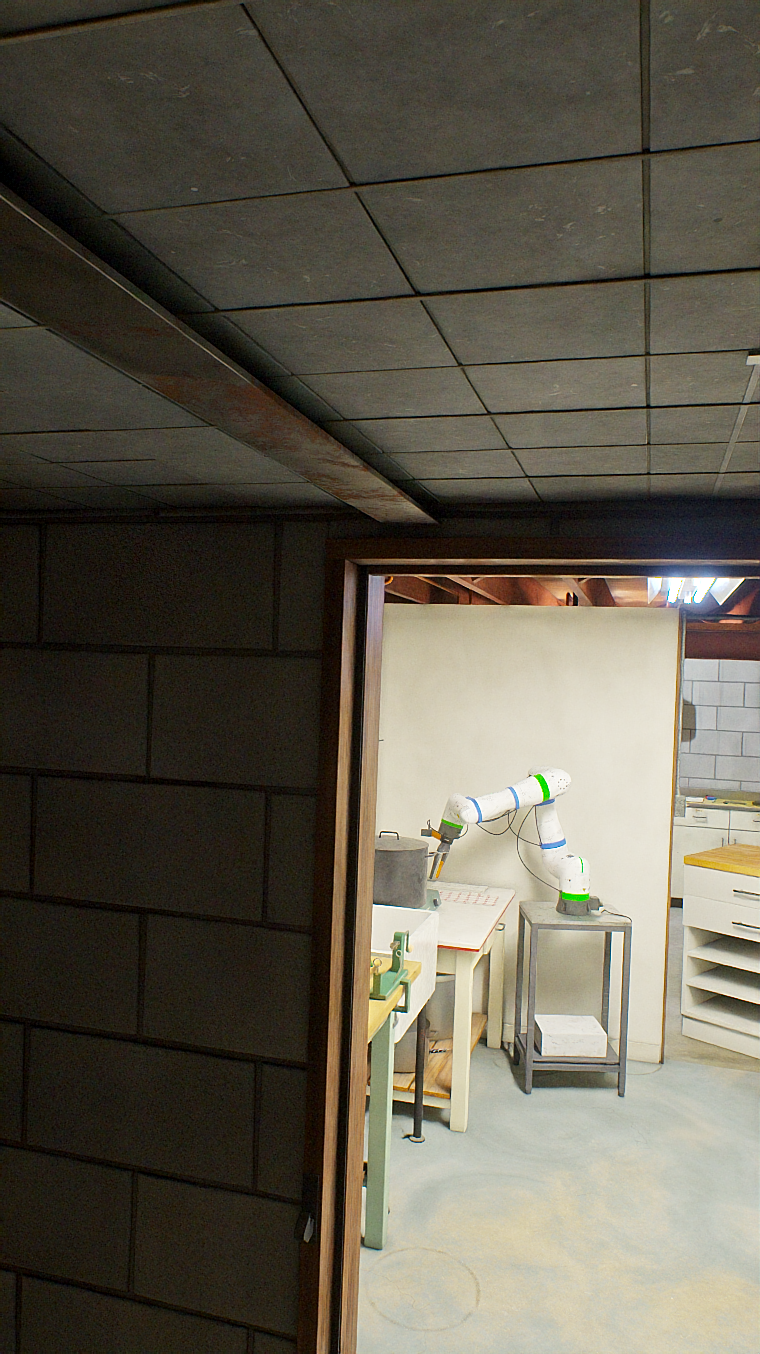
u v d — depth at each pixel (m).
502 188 0.473
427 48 0.369
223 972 1.450
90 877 1.515
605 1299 2.790
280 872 1.424
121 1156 1.500
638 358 0.715
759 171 0.448
